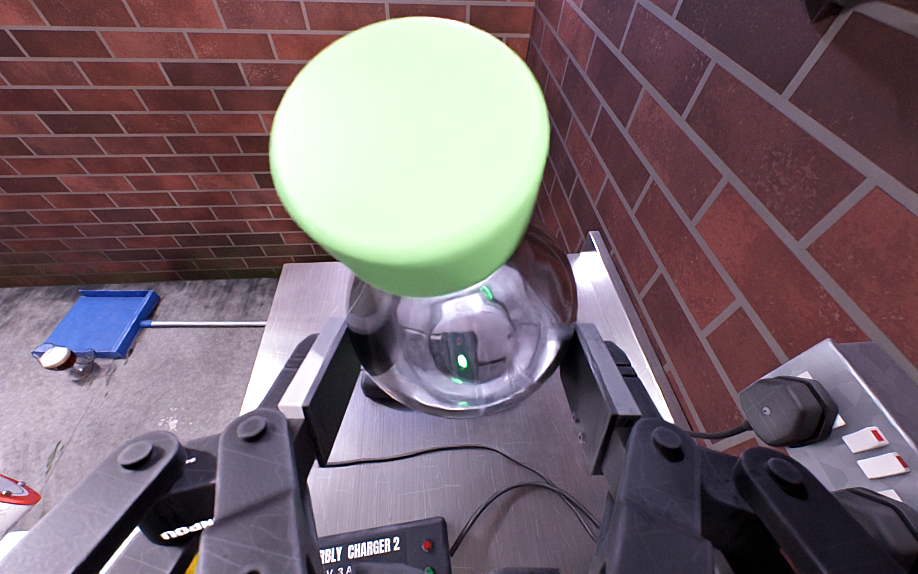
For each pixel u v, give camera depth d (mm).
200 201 1426
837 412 252
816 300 305
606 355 94
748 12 357
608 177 643
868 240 267
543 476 468
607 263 631
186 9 957
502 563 414
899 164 248
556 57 866
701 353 438
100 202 1393
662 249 503
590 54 692
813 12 293
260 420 72
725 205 394
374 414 514
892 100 250
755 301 363
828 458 261
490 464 479
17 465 1252
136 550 70
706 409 434
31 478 1230
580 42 733
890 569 53
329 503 444
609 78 626
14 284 1699
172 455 66
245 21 988
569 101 800
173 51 1028
